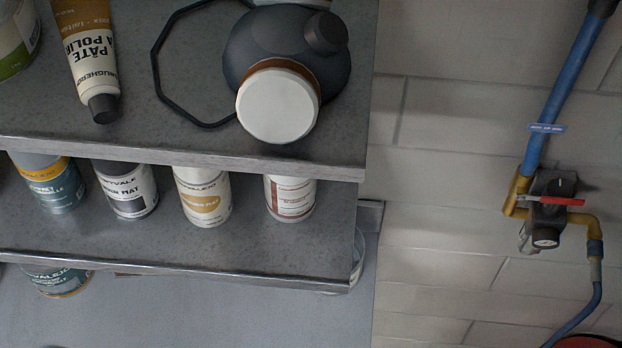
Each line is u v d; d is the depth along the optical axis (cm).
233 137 93.7
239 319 162.2
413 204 161.2
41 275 153.2
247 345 160.2
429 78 125.2
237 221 126.7
